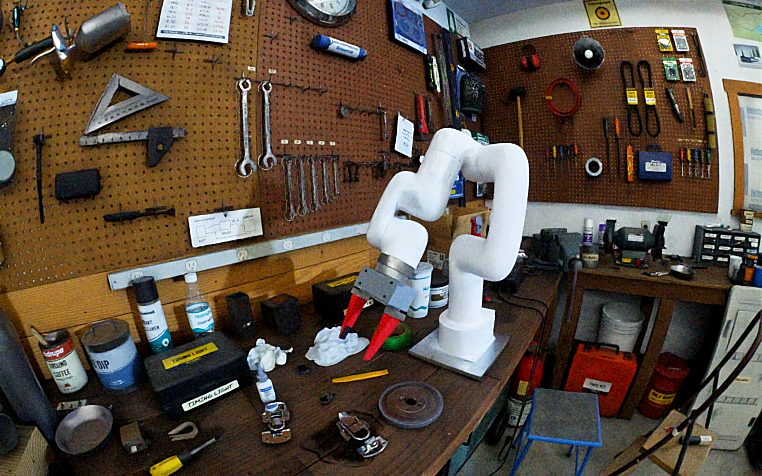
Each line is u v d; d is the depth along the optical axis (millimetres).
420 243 533
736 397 411
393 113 1256
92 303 478
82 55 373
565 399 876
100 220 496
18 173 299
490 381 517
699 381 822
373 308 938
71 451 195
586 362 1185
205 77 658
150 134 557
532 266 1195
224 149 739
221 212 753
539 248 1217
